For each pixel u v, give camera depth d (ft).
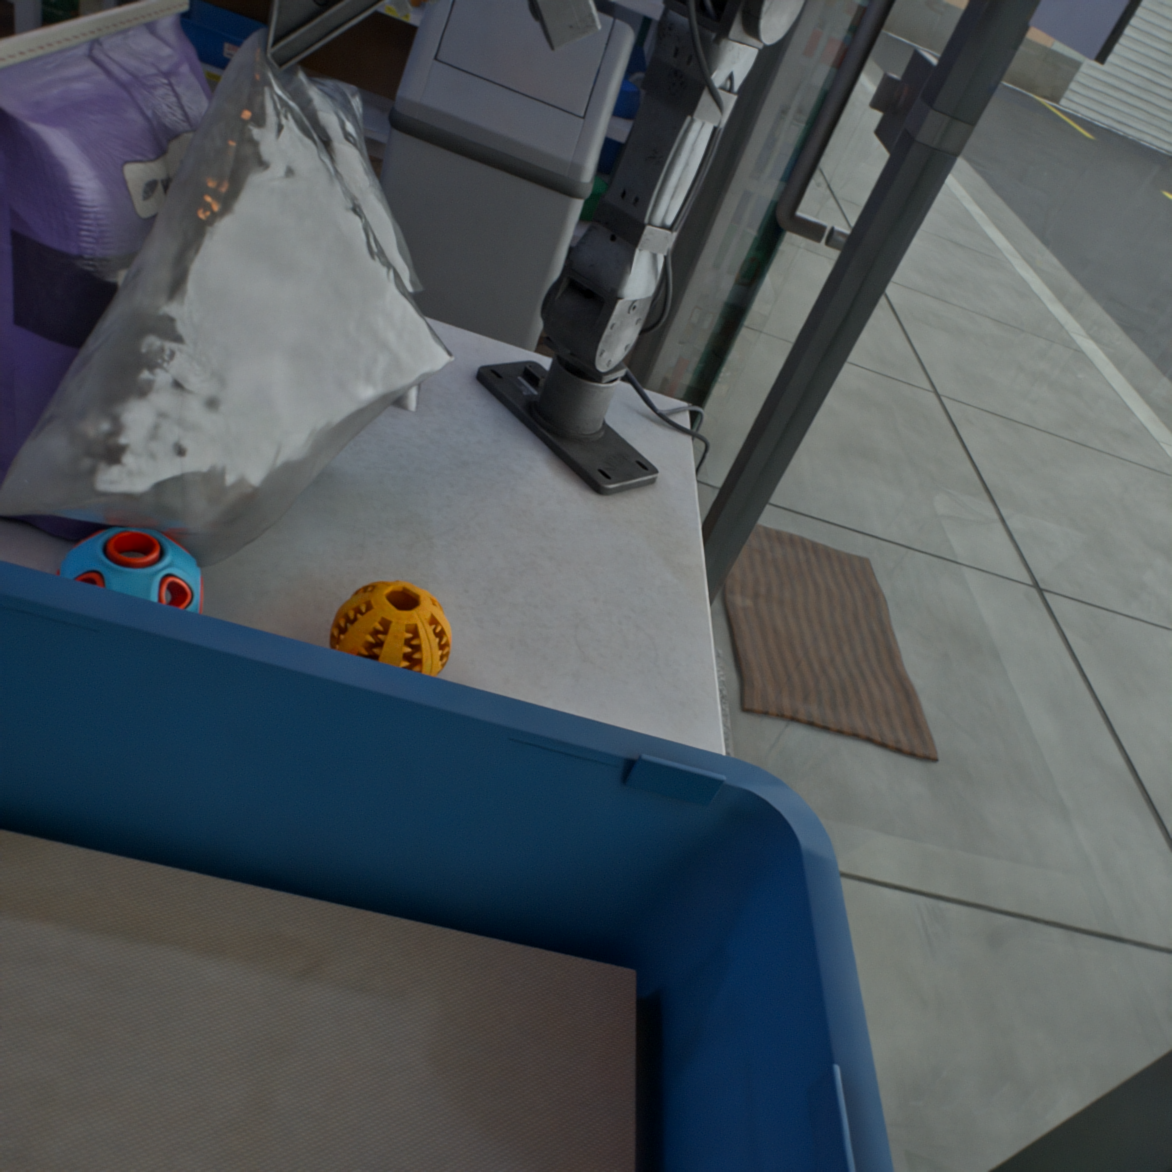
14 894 1.310
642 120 2.348
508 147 5.447
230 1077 1.235
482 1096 1.322
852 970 1.262
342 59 10.960
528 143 5.433
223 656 1.303
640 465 2.880
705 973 1.484
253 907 1.408
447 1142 1.265
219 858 1.483
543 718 1.406
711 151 2.364
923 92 3.224
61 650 1.292
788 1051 1.236
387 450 2.543
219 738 1.371
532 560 2.407
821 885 1.351
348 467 2.433
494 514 2.495
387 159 5.540
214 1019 1.279
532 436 2.841
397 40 10.834
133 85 1.637
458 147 5.440
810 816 1.442
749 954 1.399
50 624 1.272
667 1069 1.472
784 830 1.424
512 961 1.483
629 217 2.439
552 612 2.287
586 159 5.492
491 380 2.932
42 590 1.271
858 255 3.424
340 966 1.388
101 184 1.516
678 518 2.780
